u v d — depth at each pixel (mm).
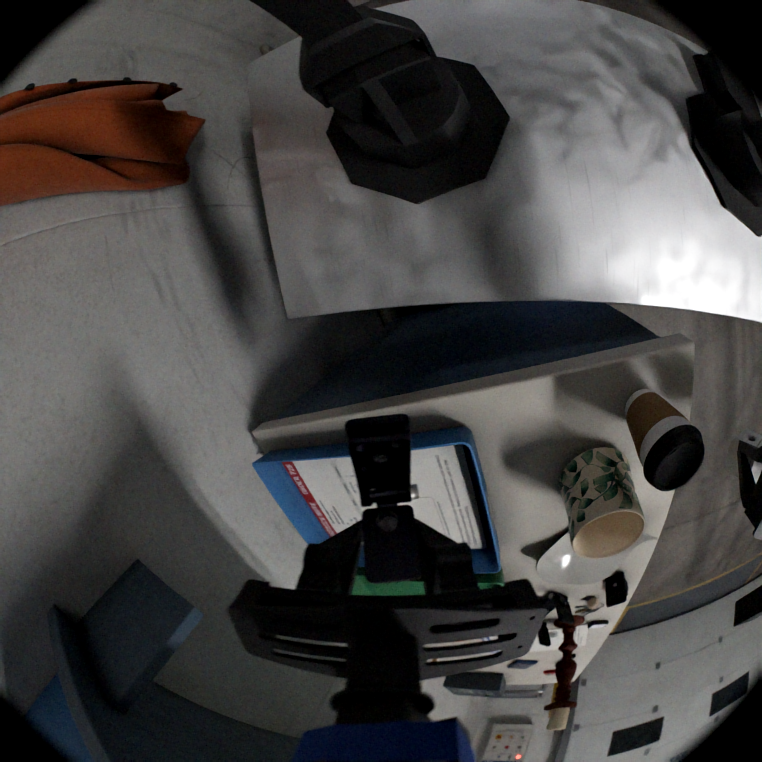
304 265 385
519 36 137
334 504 476
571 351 316
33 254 196
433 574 167
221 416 494
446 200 287
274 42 676
